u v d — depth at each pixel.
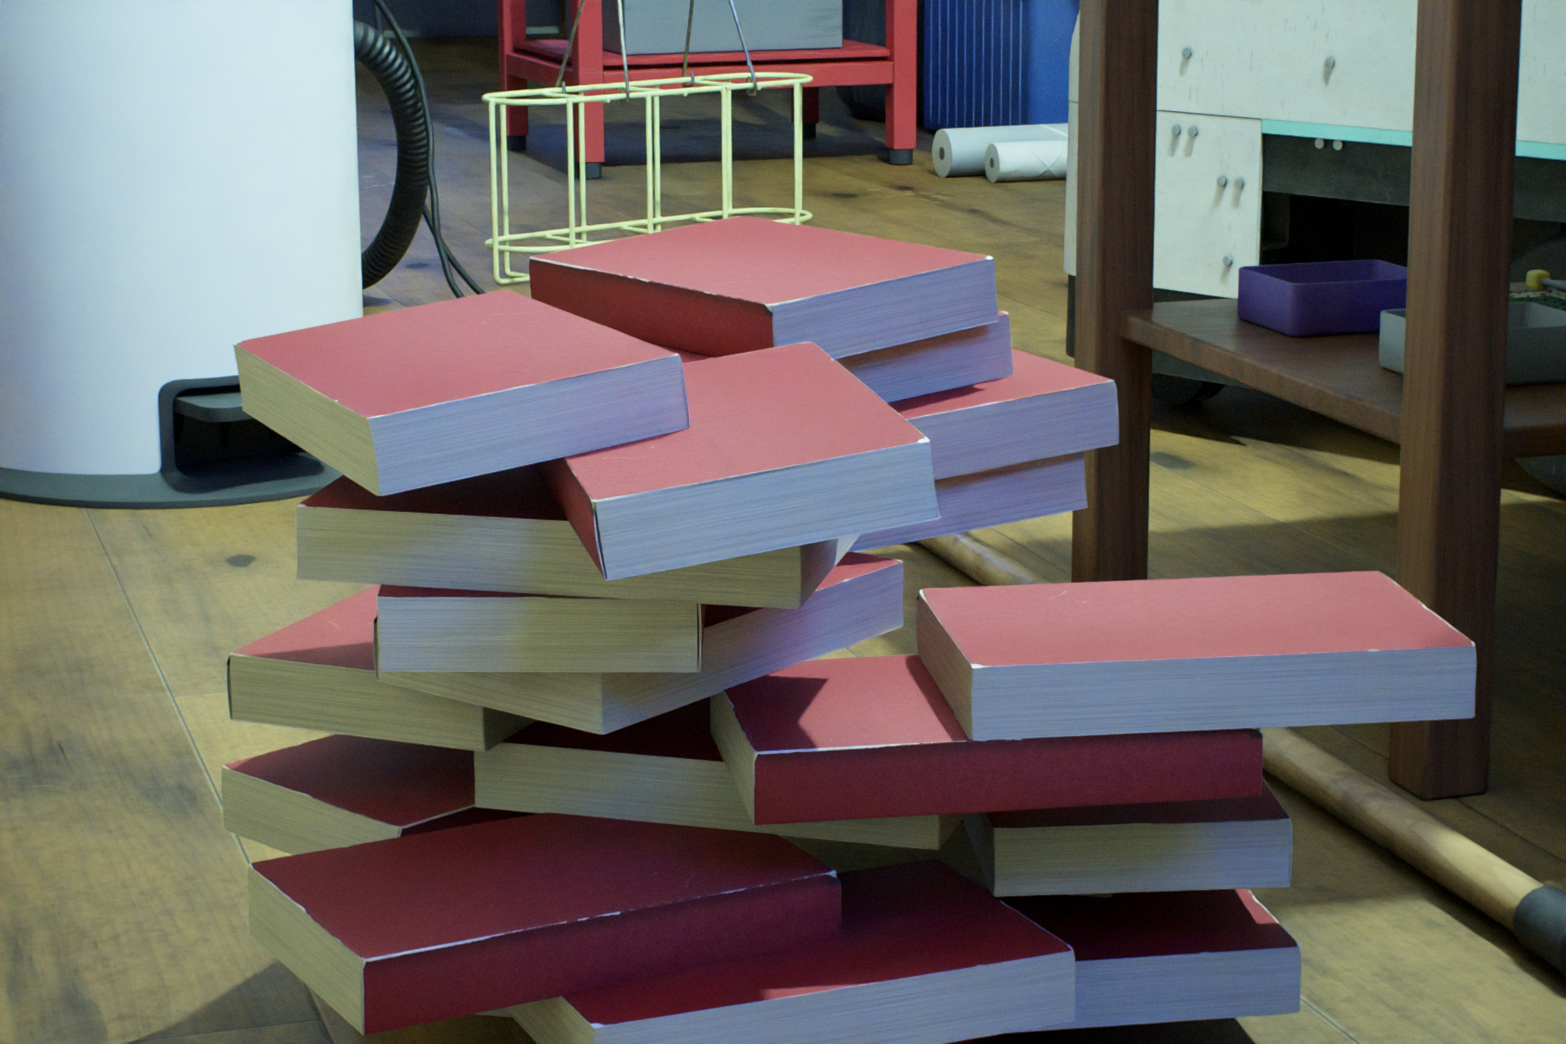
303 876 1.098
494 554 1.073
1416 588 1.497
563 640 1.071
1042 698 1.079
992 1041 1.214
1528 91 2.106
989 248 3.395
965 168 4.029
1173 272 2.356
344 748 1.248
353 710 1.175
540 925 1.050
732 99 5.139
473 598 1.068
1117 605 1.151
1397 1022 1.235
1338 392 1.589
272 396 1.134
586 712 1.092
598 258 1.317
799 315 1.201
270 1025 1.239
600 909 1.065
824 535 1.001
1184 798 1.094
